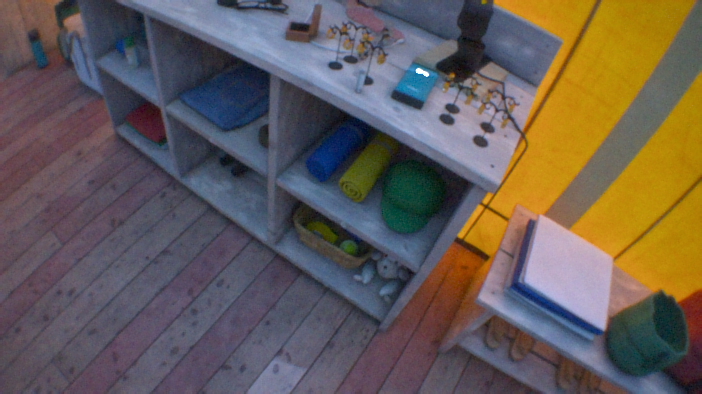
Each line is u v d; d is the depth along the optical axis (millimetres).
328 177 1089
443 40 998
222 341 1236
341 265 1373
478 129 765
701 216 888
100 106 1853
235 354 1216
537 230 1047
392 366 1269
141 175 1615
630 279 1087
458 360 1308
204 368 1166
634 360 803
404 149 1260
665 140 859
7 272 1201
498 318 1271
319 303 1383
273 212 1237
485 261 1601
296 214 1350
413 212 1061
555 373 1169
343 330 1330
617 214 1094
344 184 1059
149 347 1172
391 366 1268
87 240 1371
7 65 1879
